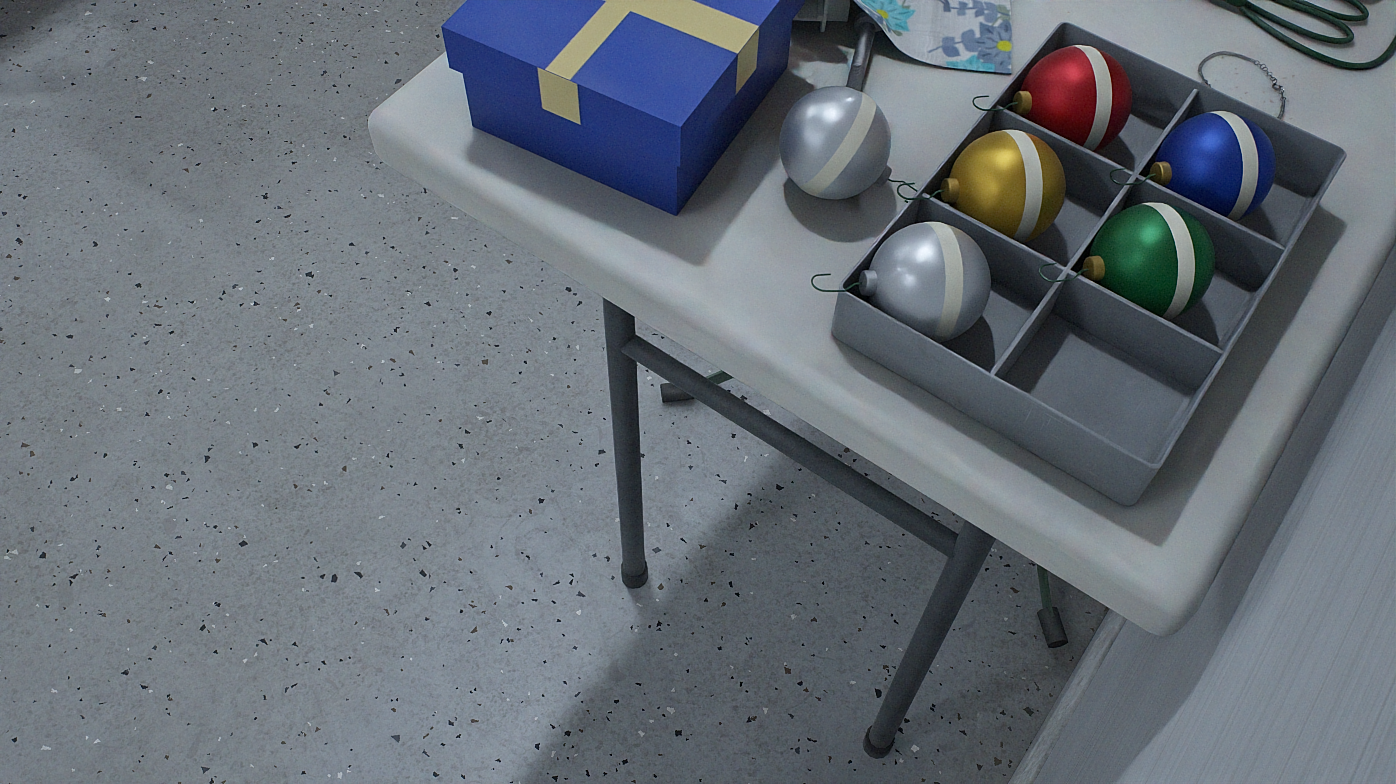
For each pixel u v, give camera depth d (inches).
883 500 36.59
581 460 59.11
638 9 28.59
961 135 31.15
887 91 31.93
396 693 52.78
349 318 63.31
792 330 27.78
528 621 54.66
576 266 29.66
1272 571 25.12
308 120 70.73
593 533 57.05
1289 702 17.52
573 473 58.72
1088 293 26.85
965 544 34.77
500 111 29.87
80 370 61.26
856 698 53.09
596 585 55.66
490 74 28.60
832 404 27.04
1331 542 21.29
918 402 26.82
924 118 31.44
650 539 56.94
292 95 71.77
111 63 72.87
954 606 38.14
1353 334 35.57
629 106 26.95
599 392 61.21
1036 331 27.61
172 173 68.35
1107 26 33.45
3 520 56.77
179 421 59.80
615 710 52.59
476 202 30.51
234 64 73.05
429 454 59.11
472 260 65.51
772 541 57.02
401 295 64.17
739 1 28.83
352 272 64.91
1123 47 30.44
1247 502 25.77
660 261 28.76
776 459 59.37
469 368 61.81
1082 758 37.09
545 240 29.69
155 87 71.89
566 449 59.42
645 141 27.60
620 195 29.83
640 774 51.16
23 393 60.47
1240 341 27.88
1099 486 25.46
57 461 58.48
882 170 28.83
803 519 57.66
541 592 55.42
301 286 64.34
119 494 57.61
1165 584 24.66
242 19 75.15
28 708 52.10
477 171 30.18
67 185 67.72
